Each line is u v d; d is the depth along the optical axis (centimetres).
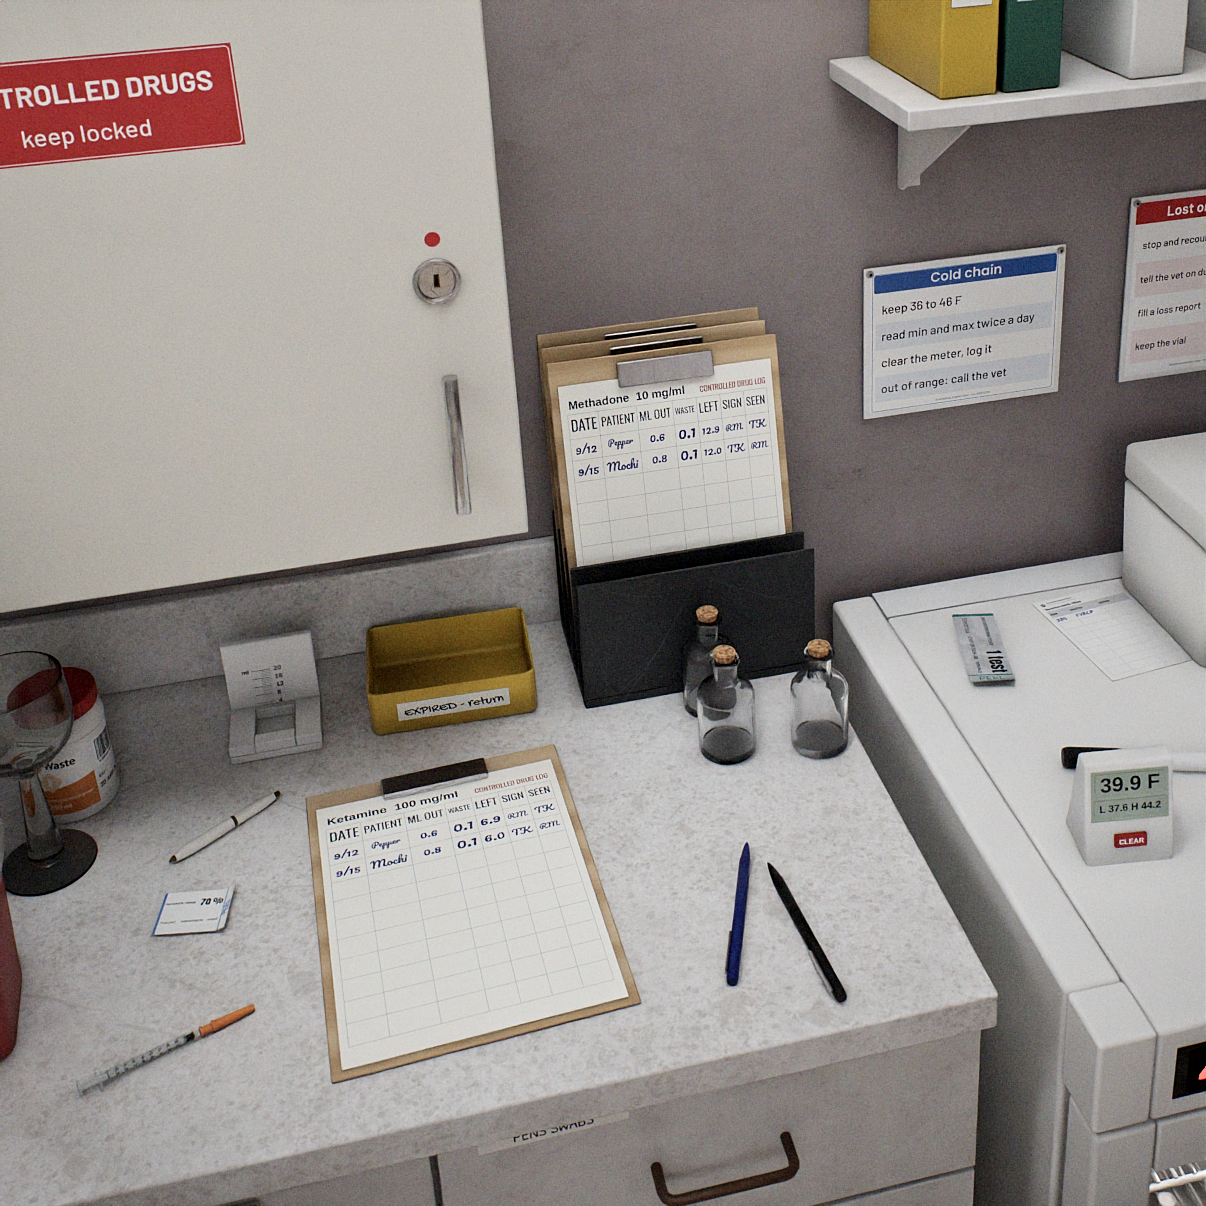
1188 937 112.4
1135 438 161.4
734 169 140.4
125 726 138.7
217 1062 103.5
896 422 154.0
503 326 111.7
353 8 101.2
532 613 150.4
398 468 113.8
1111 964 110.9
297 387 109.8
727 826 122.8
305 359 109.2
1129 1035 104.6
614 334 142.4
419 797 127.1
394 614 146.9
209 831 123.6
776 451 141.7
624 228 140.0
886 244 146.6
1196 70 128.1
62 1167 96.5
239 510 112.2
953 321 150.5
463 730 135.9
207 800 128.6
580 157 136.7
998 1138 126.2
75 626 140.0
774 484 142.0
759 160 140.6
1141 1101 106.7
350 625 146.3
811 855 119.3
